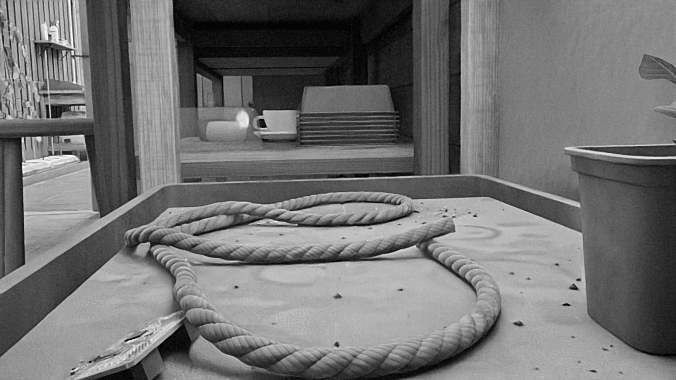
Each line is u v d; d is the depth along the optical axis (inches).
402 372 8.74
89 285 13.73
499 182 27.22
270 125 54.13
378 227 19.94
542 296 12.29
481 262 15.12
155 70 29.90
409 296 12.46
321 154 40.58
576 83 23.68
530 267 14.55
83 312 11.84
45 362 9.45
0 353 11.18
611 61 21.18
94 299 12.67
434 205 24.34
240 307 11.96
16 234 47.37
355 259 15.67
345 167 40.85
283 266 15.10
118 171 37.02
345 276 14.07
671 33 17.95
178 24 63.13
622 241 9.46
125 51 37.53
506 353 9.46
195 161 39.78
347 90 43.13
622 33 20.46
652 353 9.26
